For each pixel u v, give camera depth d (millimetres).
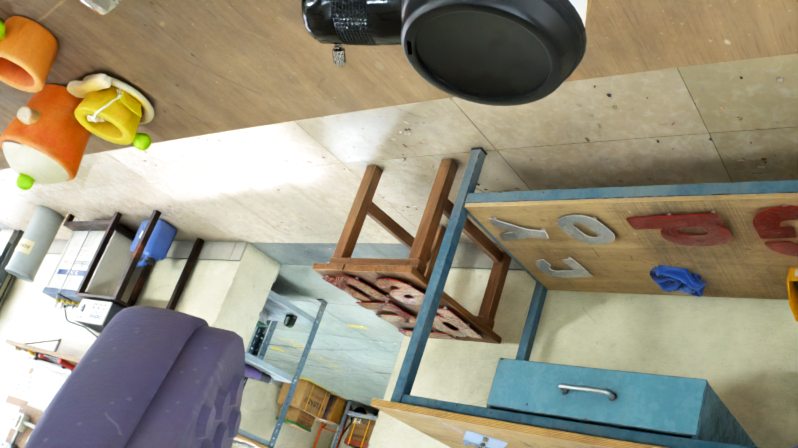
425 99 490
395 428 2542
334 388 6684
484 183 2302
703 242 1770
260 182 2856
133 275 4078
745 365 1959
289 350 5722
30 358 4088
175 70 558
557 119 1871
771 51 349
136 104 601
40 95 634
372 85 494
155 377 55
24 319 4646
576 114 1825
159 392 55
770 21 332
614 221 1845
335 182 2640
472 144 2114
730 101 1589
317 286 3890
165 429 52
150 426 52
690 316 2125
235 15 468
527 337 2321
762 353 1947
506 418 1641
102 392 53
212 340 61
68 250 4093
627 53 387
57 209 4181
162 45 530
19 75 574
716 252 1818
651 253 1937
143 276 3934
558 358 2314
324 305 4097
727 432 1533
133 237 3922
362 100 515
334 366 5733
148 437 51
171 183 3178
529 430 1557
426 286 2088
